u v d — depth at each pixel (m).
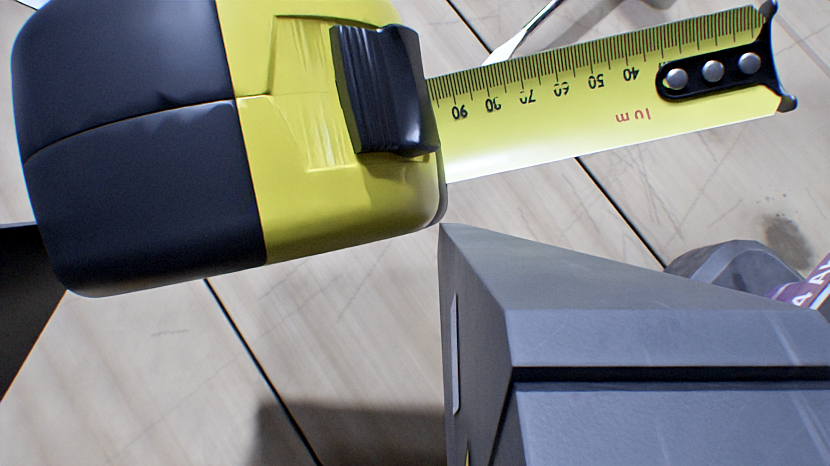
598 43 0.158
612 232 0.239
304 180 0.092
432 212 0.121
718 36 0.157
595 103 0.162
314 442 0.213
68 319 0.221
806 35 0.269
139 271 0.091
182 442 0.211
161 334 0.221
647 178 0.246
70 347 0.218
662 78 0.159
